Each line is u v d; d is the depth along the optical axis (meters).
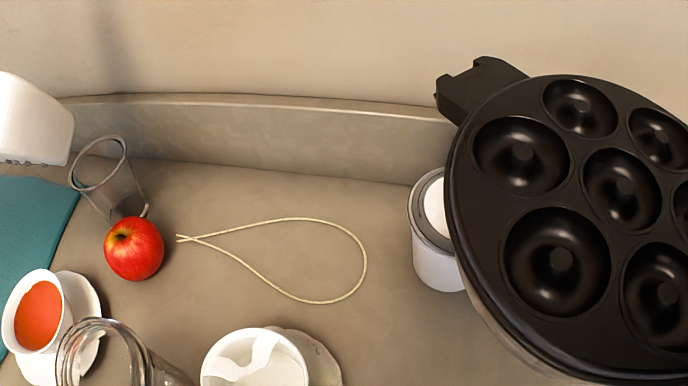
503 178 0.176
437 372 0.307
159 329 0.340
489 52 0.313
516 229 0.151
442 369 0.308
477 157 0.183
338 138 0.402
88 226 0.424
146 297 0.363
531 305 0.135
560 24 0.270
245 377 0.296
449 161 0.179
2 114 0.155
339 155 0.422
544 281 0.137
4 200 0.457
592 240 0.140
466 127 0.187
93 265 0.387
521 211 0.150
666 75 0.263
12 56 0.399
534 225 0.154
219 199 0.441
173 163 0.484
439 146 0.384
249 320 0.347
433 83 0.353
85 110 0.436
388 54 0.338
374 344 0.328
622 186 0.145
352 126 0.386
